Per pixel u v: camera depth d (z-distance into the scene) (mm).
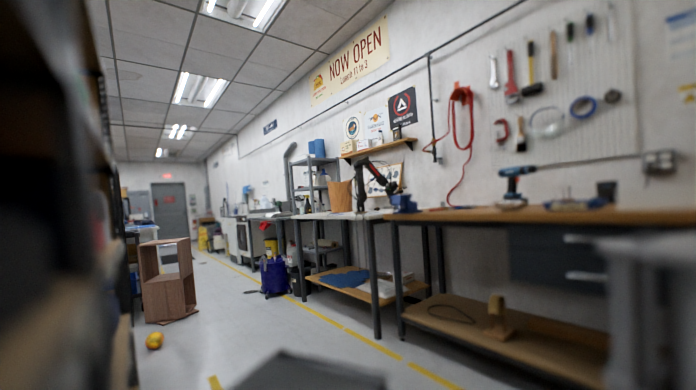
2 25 372
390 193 2210
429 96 2163
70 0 548
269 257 4231
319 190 3663
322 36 2895
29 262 356
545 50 1598
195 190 9677
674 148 1265
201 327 2425
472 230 2062
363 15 2615
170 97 4115
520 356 1329
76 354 324
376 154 2796
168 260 6051
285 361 893
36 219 569
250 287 3524
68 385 617
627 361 706
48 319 332
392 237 1915
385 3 2477
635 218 947
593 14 1411
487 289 2010
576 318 1608
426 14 2212
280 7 2425
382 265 2865
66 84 505
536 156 1678
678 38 1229
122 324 1336
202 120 5272
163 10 2349
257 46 2990
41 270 386
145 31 2598
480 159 1970
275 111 4587
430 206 2337
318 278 2784
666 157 1251
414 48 2329
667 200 938
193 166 9652
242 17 2635
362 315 2412
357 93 2822
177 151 8079
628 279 688
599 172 1475
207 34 2714
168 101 4255
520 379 1457
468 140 2027
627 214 961
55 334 286
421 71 2294
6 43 409
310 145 3458
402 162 2526
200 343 2132
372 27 2677
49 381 231
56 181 593
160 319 2570
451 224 1553
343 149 3028
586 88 1471
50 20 374
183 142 6806
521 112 1722
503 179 1859
